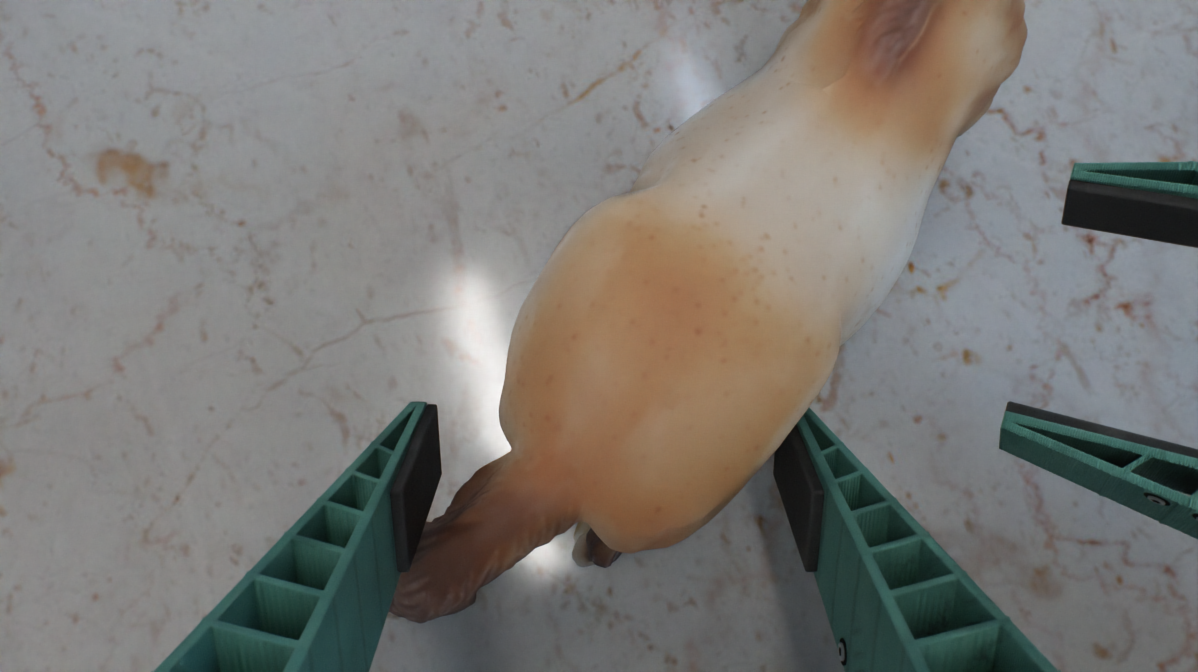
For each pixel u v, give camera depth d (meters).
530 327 0.152
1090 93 0.290
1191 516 0.145
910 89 0.153
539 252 0.272
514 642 0.252
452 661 0.250
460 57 0.283
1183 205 0.159
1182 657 0.259
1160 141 0.288
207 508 0.255
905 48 0.150
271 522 0.255
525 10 0.286
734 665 0.253
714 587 0.257
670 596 0.256
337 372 0.263
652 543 0.155
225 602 0.115
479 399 0.264
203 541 0.253
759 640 0.255
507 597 0.254
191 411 0.259
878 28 0.151
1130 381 0.273
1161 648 0.259
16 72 0.276
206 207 0.270
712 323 0.140
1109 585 0.261
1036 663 0.105
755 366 0.141
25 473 0.254
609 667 0.252
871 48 0.152
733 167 0.152
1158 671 0.258
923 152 0.159
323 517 0.138
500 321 0.268
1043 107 0.288
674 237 0.143
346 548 0.127
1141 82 0.291
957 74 0.156
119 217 0.269
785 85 0.160
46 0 0.280
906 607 0.118
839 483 0.145
